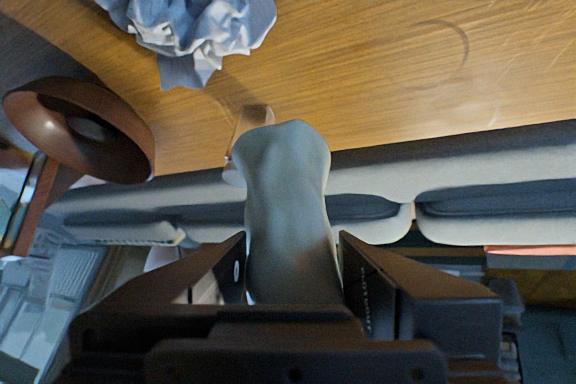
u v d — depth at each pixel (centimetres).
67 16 34.2
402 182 48.0
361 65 32.6
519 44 27.3
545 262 236.7
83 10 33.1
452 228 49.3
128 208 82.9
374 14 27.8
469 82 31.7
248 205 16.2
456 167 42.4
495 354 6.6
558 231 43.3
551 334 311.8
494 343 6.6
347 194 54.3
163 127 49.2
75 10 33.3
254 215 15.0
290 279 11.8
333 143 44.5
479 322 6.5
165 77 36.4
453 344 6.6
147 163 51.0
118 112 39.7
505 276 278.8
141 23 27.1
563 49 26.8
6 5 34.4
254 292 12.4
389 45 30.1
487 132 39.2
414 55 30.4
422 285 7.3
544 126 36.3
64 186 60.2
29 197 53.8
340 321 6.0
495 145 38.9
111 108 39.1
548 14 24.7
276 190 15.0
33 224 49.6
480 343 6.6
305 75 35.2
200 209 73.2
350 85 35.2
